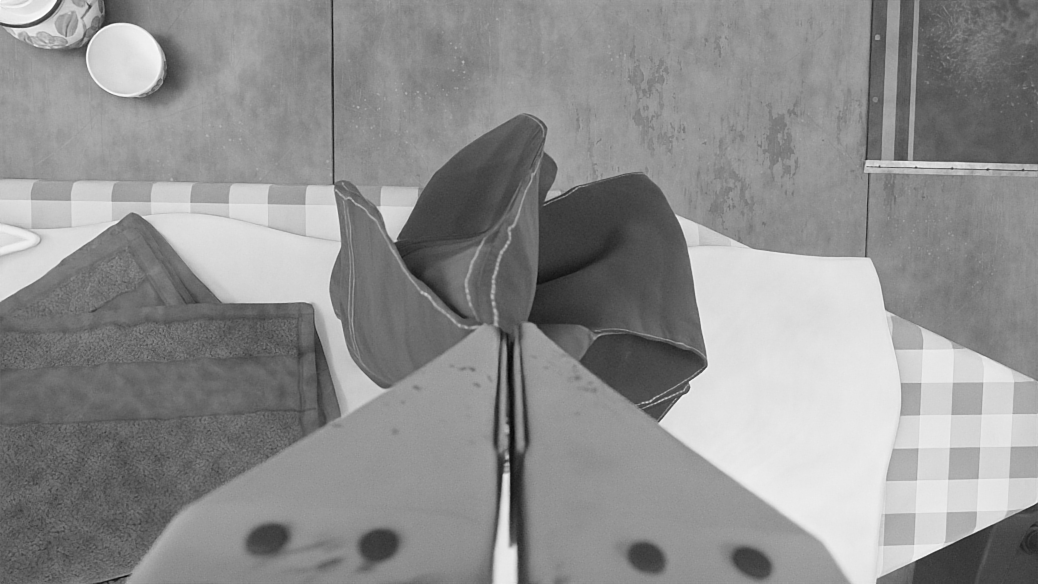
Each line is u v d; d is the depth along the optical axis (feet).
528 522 0.247
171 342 1.186
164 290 1.206
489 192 1.246
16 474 1.028
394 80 4.080
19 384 1.111
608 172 4.236
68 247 1.240
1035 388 1.449
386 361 0.798
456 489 0.245
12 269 1.234
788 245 4.375
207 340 1.194
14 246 1.205
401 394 0.319
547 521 0.235
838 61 4.334
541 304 1.104
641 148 4.247
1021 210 4.513
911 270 4.465
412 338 0.603
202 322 1.202
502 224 0.593
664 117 4.249
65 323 1.181
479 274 0.485
